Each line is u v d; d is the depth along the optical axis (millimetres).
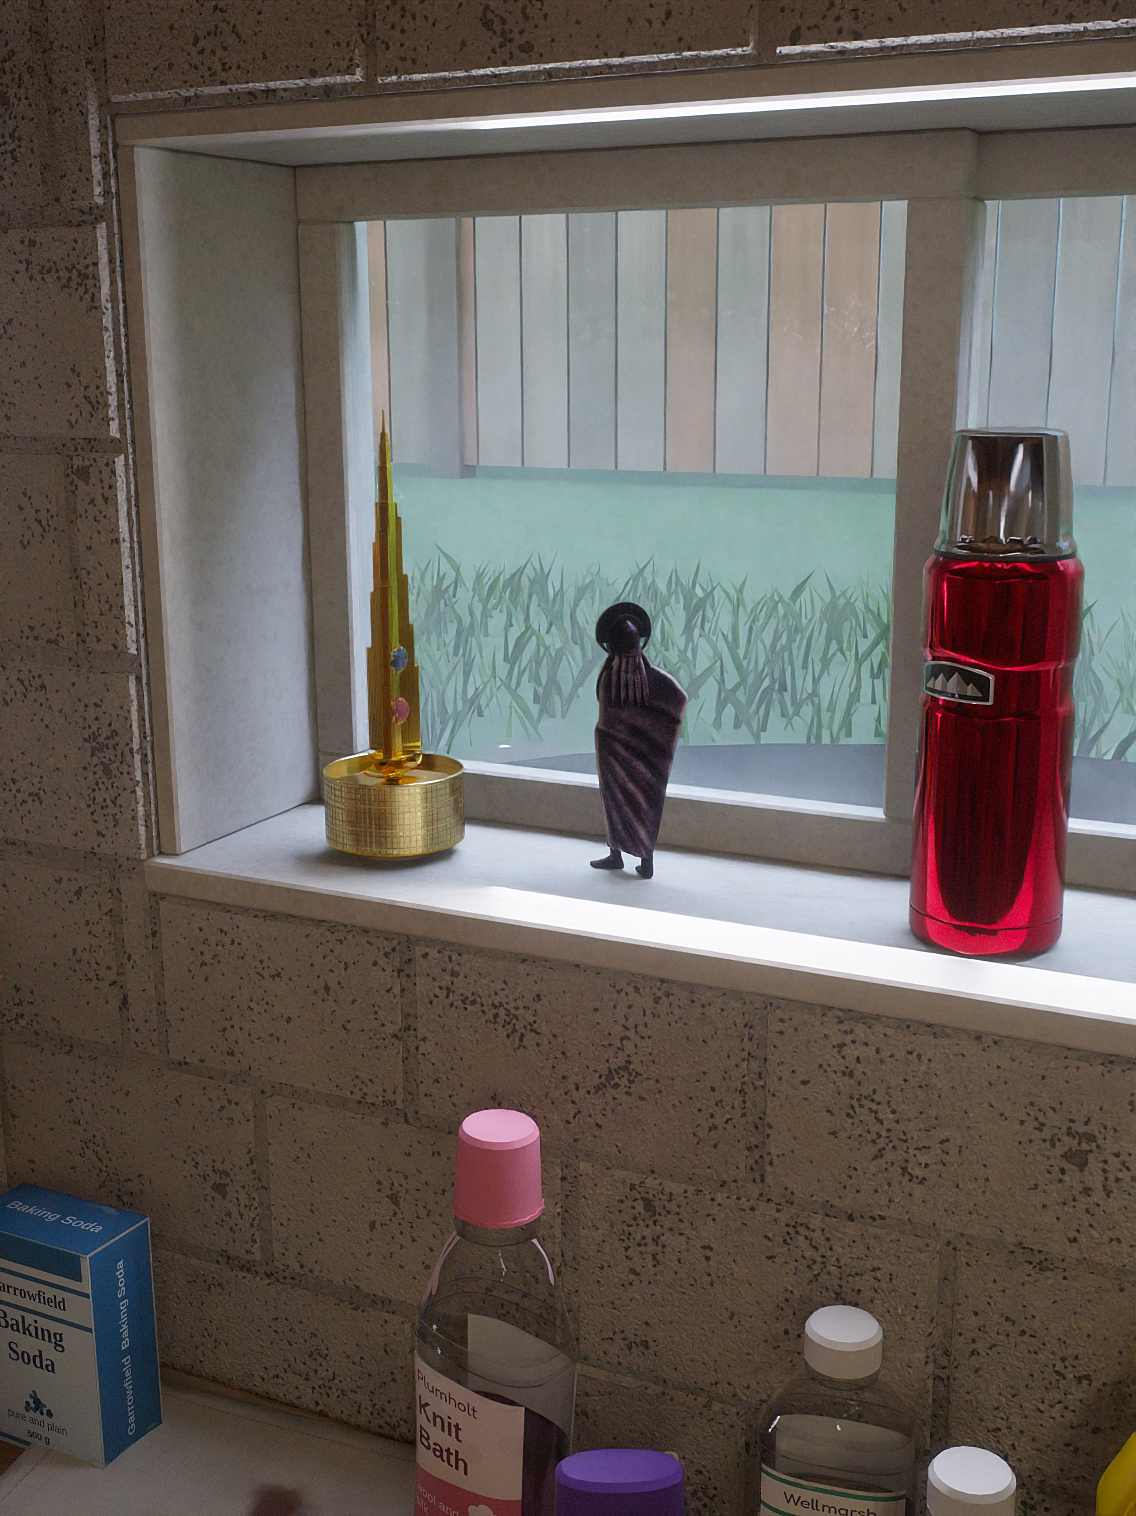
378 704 991
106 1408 964
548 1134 915
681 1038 867
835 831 964
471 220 4966
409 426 5203
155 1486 956
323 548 1076
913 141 866
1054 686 801
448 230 4977
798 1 731
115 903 1023
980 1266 818
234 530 1013
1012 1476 704
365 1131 971
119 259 925
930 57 721
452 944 921
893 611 923
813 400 4630
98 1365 955
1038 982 799
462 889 937
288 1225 1012
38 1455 980
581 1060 896
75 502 971
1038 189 868
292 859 993
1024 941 824
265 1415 1023
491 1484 844
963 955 834
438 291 5034
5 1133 1109
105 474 951
